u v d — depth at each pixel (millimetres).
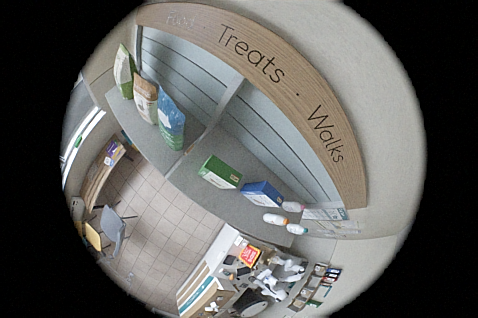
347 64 127
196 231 1555
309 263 1366
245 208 462
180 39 224
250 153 560
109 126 749
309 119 243
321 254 1349
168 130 322
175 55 293
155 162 410
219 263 936
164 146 450
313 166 417
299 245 1960
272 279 763
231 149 514
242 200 467
